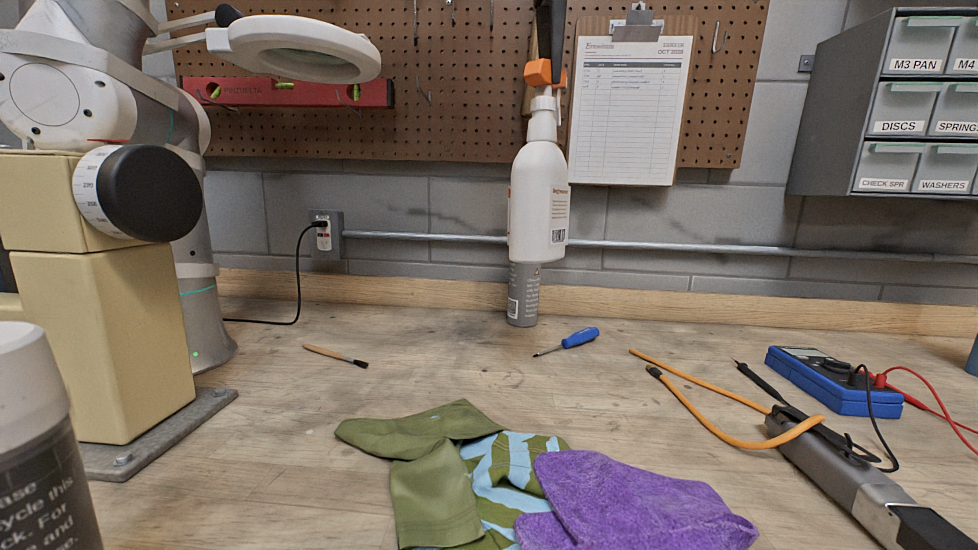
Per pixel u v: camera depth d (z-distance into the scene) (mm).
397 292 866
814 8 694
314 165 842
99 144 402
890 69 581
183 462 370
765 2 677
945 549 261
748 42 693
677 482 356
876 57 586
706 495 332
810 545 302
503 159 778
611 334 739
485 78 746
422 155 790
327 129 798
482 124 766
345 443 404
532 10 712
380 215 854
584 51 712
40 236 325
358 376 547
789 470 384
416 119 775
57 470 189
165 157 351
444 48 740
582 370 586
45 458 183
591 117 737
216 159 857
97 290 338
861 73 611
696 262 817
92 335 343
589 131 743
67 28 375
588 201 808
